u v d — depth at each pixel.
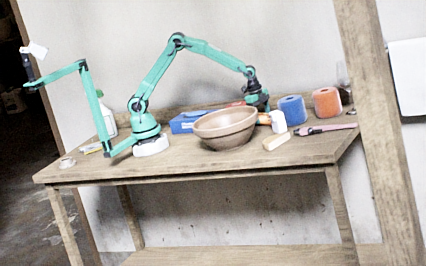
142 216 4.395
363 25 2.141
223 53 3.514
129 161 3.600
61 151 4.482
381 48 2.197
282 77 3.713
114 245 4.564
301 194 3.898
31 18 4.234
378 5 3.394
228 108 3.529
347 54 2.190
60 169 3.760
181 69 3.940
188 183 4.175
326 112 3.438
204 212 4.198
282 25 3.619
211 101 3.931
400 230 2.314
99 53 4.123
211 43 3.813
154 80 3.548
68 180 3.683
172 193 4.245
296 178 3.877
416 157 3.567
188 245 4.326
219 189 4.102
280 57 3.681
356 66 2.191
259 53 3.721
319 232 3.931
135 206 4.391
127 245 4.521
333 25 3.513
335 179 3.112
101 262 4.658
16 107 9.701
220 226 4.185
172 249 4.276
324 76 3.619
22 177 7.043
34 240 5.508
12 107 9.722
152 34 3.940
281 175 3.908
